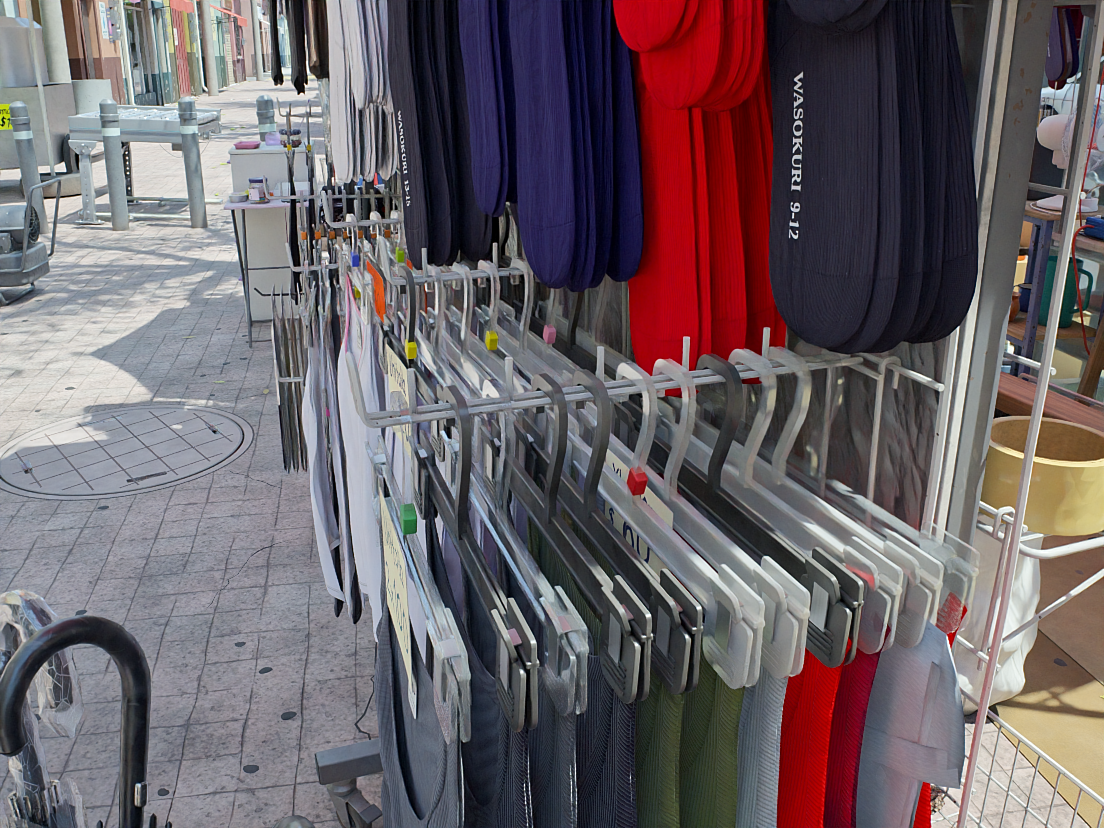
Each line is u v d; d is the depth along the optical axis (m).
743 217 0.618
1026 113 0.529
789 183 0.529
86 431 3.421
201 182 7.227
